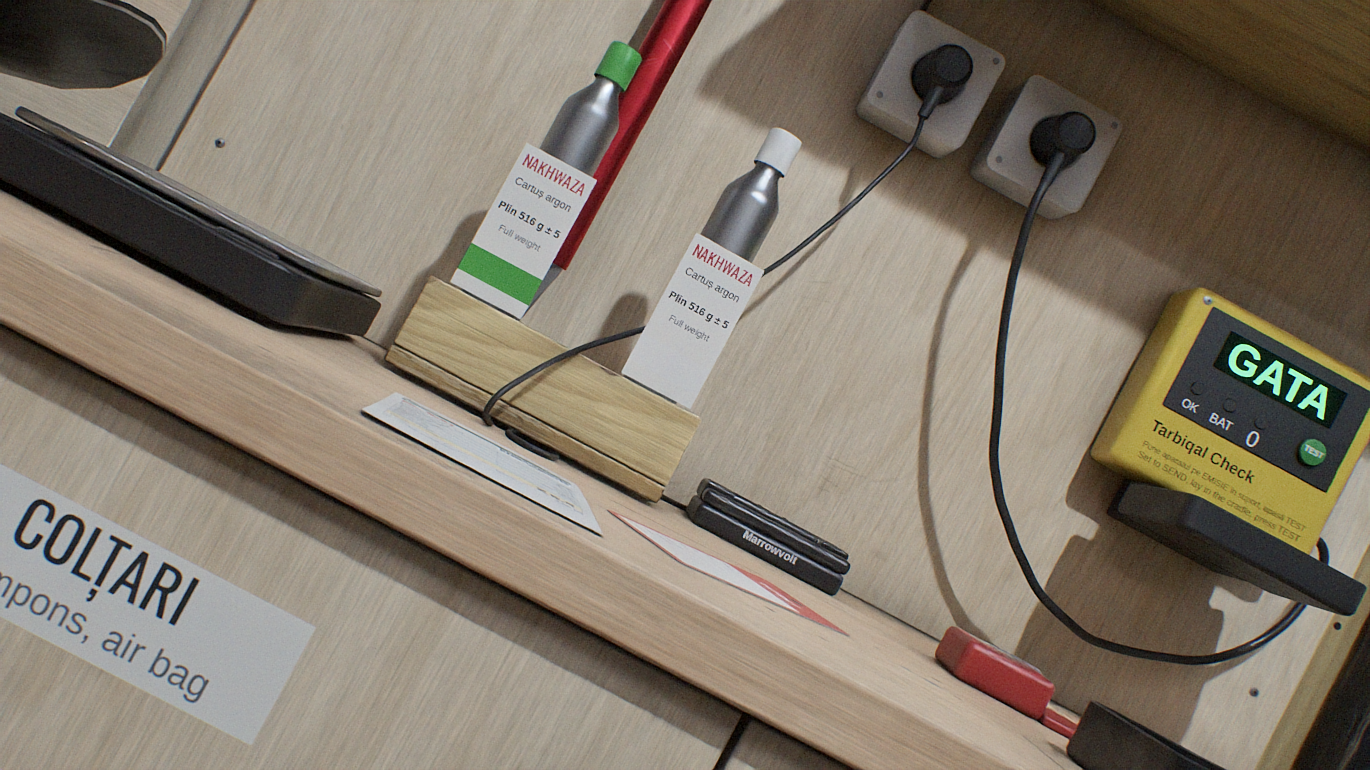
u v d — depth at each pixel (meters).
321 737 0.413
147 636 0.410
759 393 0.847
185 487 0.413
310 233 0.834
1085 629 0.854
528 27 0.844
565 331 0.841
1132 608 0.856
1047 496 0.855
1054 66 0.862
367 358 0.677
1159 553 0.858
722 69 0.850
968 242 0.856
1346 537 0.864
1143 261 0.862
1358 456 0.821
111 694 0.410
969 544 0.852
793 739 0.422
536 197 0.690
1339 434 0.818
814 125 0.853
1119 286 0.860
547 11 0.845
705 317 0.694
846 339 0.850
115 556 0.410
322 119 0.836
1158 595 0.857
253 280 0.536
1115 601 0.856
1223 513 0.718
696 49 0.850
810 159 0.852
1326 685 0.890
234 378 0.402
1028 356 0.856
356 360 0.626
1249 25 0.786
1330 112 0.839
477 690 0.416
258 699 0.412
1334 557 0.864
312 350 0.555
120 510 0.411
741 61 0.851
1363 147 0.862
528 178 0.690
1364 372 0.868
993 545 0.852
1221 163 0.866
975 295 0.855
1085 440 0.857
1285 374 0.817
